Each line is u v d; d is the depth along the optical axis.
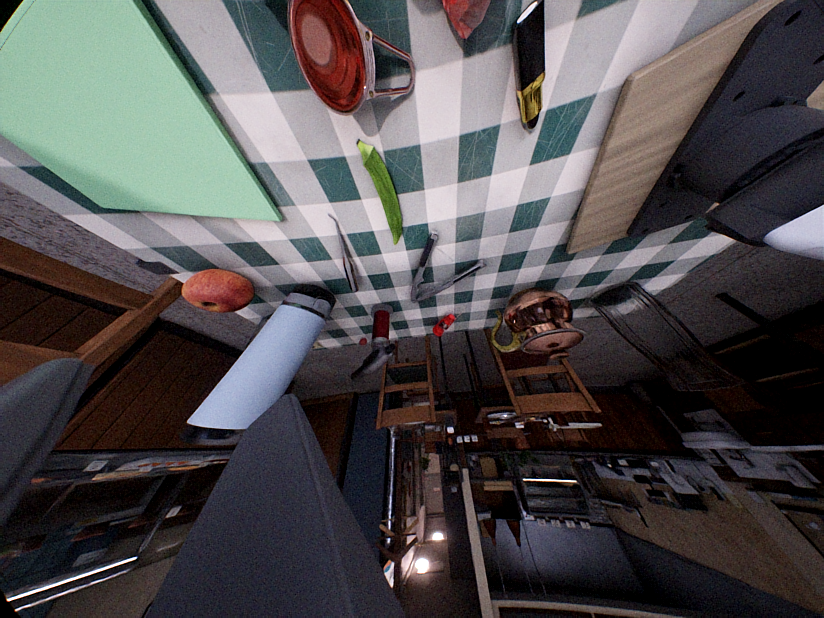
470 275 0.424
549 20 0.205
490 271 0.419
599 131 0.265
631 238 0.390
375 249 0.356
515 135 0.255
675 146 0.278
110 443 1.371
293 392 3.223
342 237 0.335
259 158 0.259
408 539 6.333
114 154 0.253
